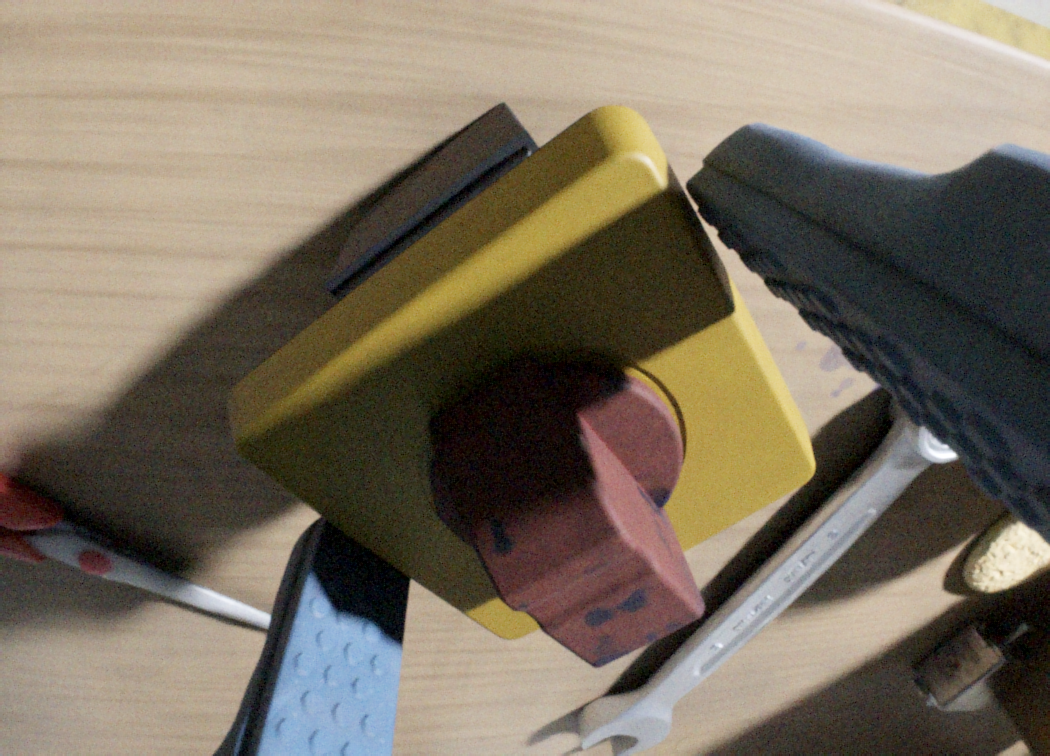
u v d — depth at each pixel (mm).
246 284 139
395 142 126
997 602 291
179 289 137
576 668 255
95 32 105
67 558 170
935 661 305
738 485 85
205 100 115
